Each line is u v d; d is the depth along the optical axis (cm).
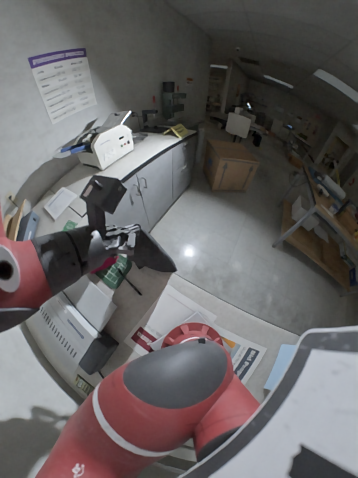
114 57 34.1
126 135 78.6
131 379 8.0
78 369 29.3
